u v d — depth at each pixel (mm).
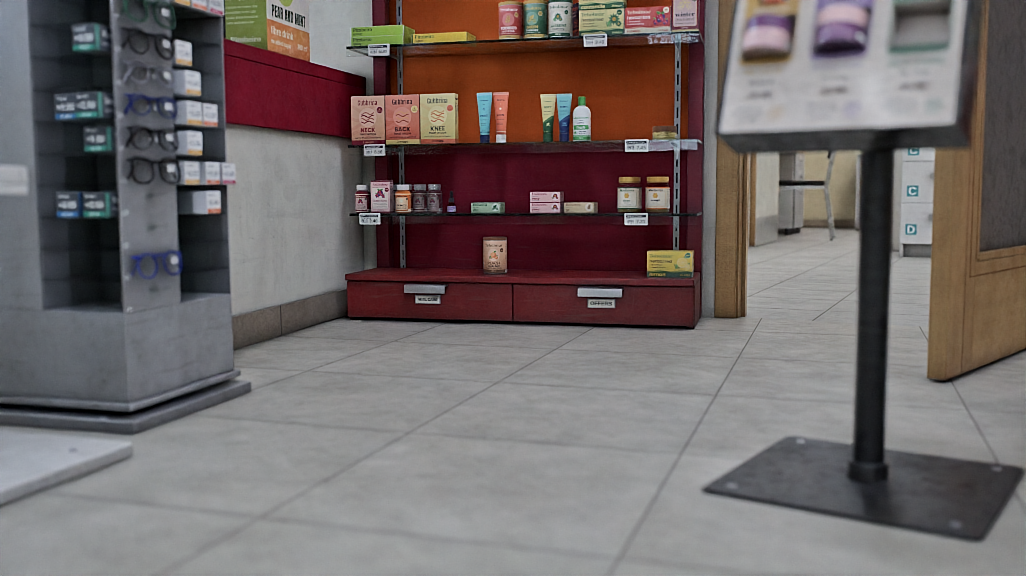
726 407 1818
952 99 1061
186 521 1207
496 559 1078
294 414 1783
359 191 3088
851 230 9266
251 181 2600
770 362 2284
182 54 1768
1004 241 2283
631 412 1783
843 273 4635
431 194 3089
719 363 2275
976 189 2070
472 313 2968
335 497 1299
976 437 1586
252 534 1160
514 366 2254
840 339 2622
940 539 1128
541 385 2034
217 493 1318
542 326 2907
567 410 1802
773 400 1875
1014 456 1472
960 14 1078
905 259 5510
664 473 1400
